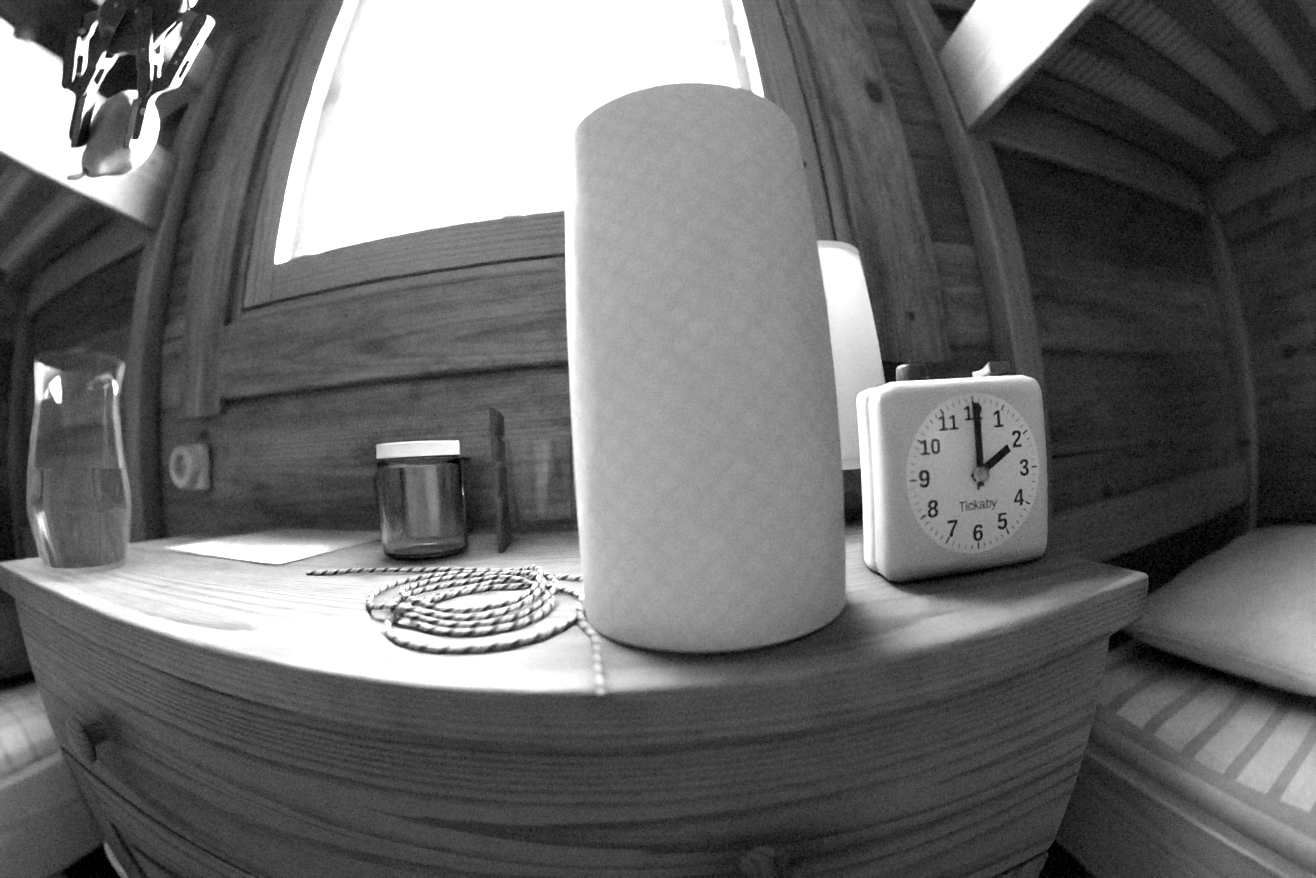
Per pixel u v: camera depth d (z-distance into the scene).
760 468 0.177
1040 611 0.154
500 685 0.152
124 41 0.126
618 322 0.190
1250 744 0.157
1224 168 0.481
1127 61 0.365
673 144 0.183
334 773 0.157
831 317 0.419
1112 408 0.590
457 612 0.229
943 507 0.221
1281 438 0.465
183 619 0.172
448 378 0.593
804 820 0.158
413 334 0.572
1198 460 0.587
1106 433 0.588
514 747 0.159
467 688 0.150
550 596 0.247
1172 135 0.479
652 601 0.181
